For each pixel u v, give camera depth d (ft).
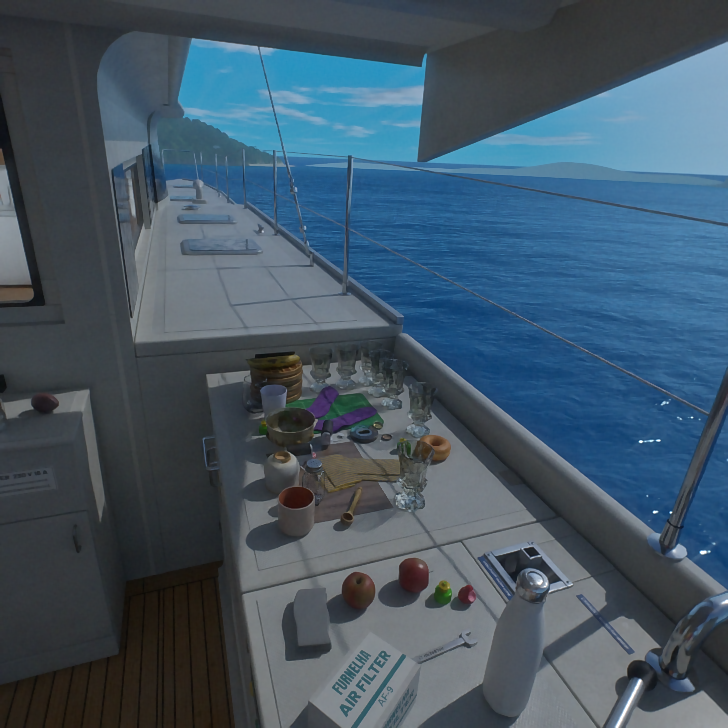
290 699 2.468
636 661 2.628
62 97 4.527
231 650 5.970
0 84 4.448
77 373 5.532
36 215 4.930
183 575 6.988
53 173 4.730
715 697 2.599
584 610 3.064
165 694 5.471
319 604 2.898
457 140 5.021
